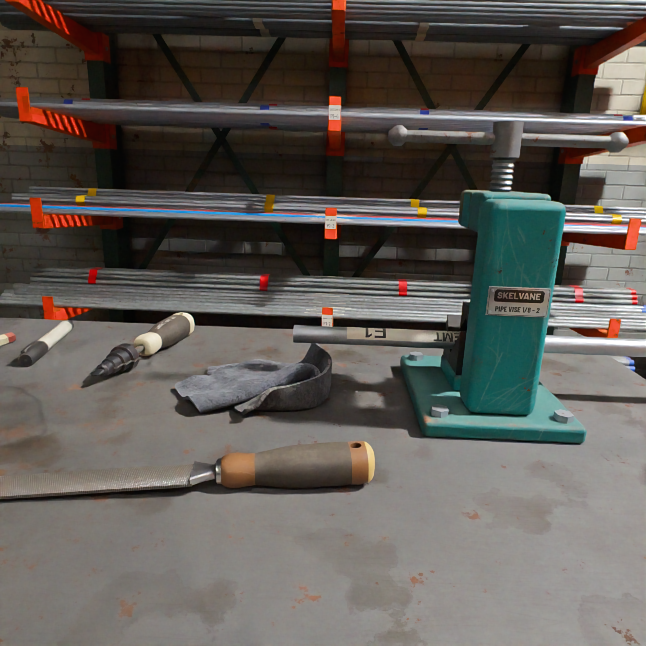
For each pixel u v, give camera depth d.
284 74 2.602
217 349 0.641
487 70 2.565
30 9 1.897
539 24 2.052
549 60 2.543
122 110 1.980
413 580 0.283
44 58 2.620
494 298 0.416
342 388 0.536
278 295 2.465
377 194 2.751
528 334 0.425
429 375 0.536
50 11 2.024
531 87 2.580
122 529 0.315
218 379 0.522
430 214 2.318
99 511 0.331
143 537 0.309
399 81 2.593
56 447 0.405
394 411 0.487
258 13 2.061
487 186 2.720
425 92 2.515
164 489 0.356
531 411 0.445
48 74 2.640
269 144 2.699
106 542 0.304
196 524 0.322
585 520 0.338
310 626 0.252
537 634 0.252
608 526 0.333
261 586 0.275
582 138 0.455
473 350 0.436
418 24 2.126
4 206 2.221
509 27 2.119
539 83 2.574
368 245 2.829
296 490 0.360
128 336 0.680
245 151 2.713
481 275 0.420
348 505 0.345
